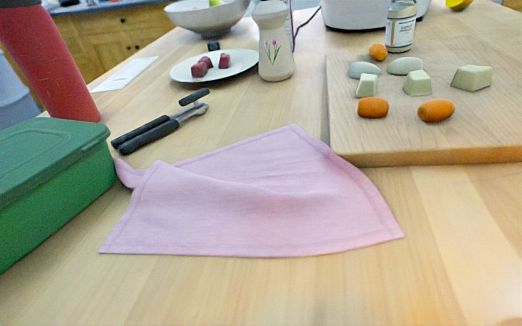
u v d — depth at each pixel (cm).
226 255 28.8
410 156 34.3
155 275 28.4
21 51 49.2
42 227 33.6
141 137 48.2
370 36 75.9
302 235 29.2
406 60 48.8
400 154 34.3
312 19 100.0
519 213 28.0
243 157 41.7
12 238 31.4
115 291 27.8
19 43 48.6
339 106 44.6
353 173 34.2
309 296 24.5
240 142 45.0
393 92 45.4
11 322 27.4
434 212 29.3
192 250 29.9
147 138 48.5
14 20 47.2
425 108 36.6
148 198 36.9
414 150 33.9
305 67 66.2
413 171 34.3
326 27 89.4
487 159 33.3
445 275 24.3
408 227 28.4
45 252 33.2
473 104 39.3
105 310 26.4
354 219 29.9
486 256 25.1
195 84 68.5
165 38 112.1
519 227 26.9
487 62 48.2
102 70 267.4
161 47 101.7
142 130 50.6
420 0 74.2
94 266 30.5
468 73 41.7
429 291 23.4
